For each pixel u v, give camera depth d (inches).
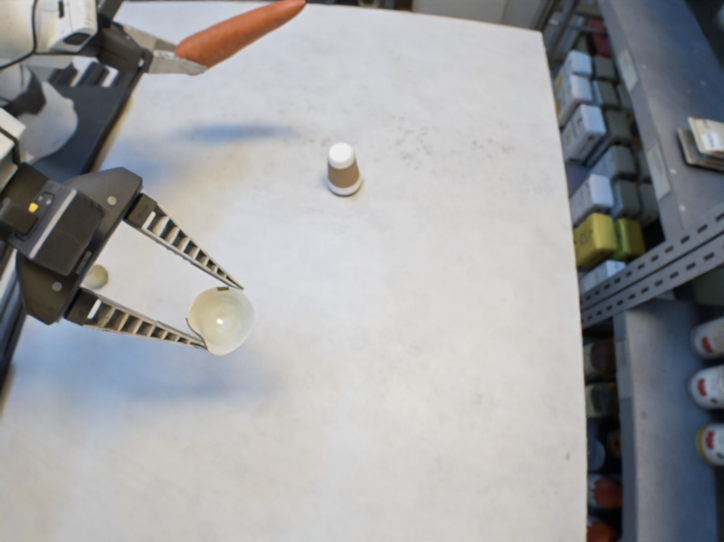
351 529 20.69
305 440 22.62
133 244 27.36
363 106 33.45
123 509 20.30
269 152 31.08
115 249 27.14
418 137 32.24
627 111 41.92
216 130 31.89
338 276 26.98
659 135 24.67
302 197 29.44
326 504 21.20
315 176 30.26
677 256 21.75
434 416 23.47
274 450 22.30
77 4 13.49
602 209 36.94
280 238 27.99
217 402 23.26
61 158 28.22
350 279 26.92
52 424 21.93
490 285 27.12
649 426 23.46
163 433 22.29
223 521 20.49
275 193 29.51
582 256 36.71
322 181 30.09
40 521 19.46
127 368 23.75
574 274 27.70
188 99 33.33
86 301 9.32
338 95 33.90
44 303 8.35
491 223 29.15
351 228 28.52
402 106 33.62
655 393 24.37
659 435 23.22
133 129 31.80
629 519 21.81
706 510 21.15
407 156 31.37
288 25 37.93
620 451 32.41
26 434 21.50
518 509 21.33
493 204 29.84
